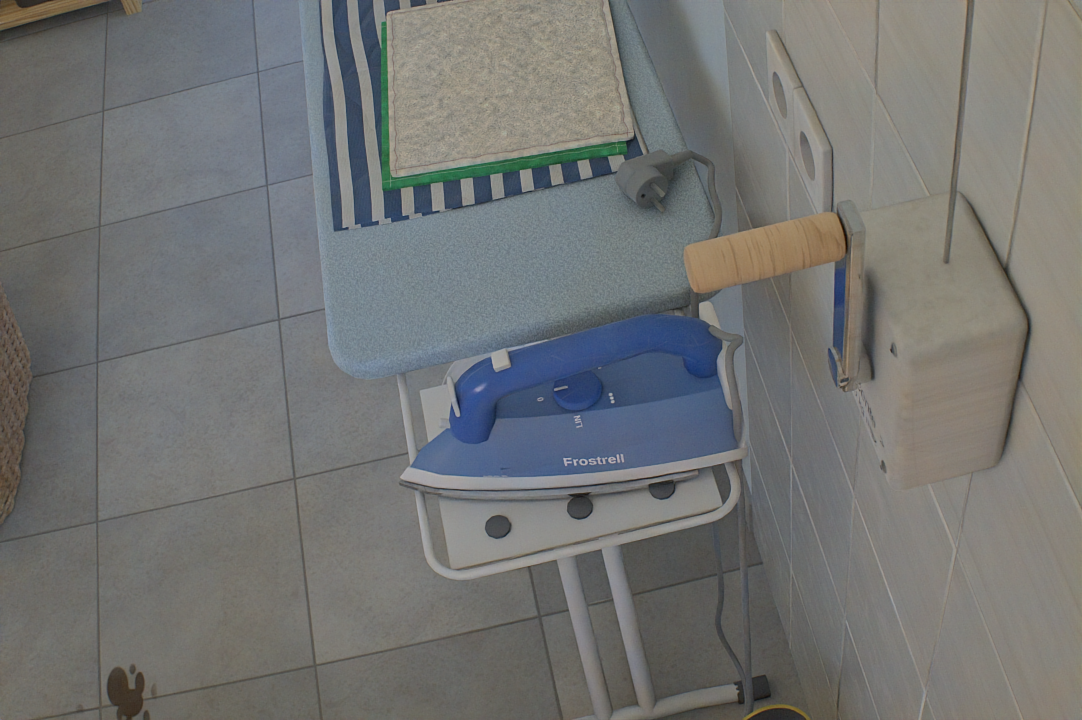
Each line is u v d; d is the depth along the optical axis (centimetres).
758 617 201.7
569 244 136.7
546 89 149.5
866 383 80.6
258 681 206.7
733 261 69.2
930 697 113.3
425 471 122.2
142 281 262.3
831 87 101.8
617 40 154.3
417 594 212.5
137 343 252.7
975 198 75.8
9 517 232.2
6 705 209.3
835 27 96.5
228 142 283.0
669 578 208.0
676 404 116.9
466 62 154.1
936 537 100.7
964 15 70.5
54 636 216.2
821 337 127.1
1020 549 81.2
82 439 240.6
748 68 130.9
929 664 111.3
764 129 130.4
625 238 136.2
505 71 152.2
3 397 233.3
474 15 158.9
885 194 94.1
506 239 138.3
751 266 69.3
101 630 215.9
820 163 107.0
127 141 288.1
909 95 83.5
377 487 225.9
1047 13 59.9
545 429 117.8
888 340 73.2
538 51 153.5
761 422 176.4
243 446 234.8
